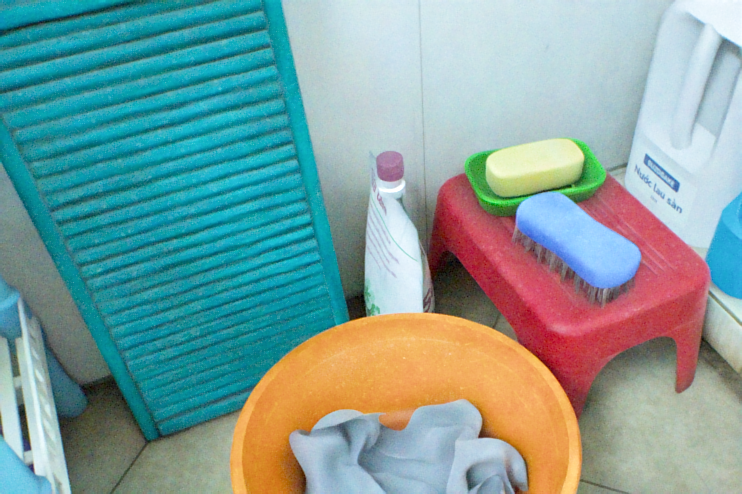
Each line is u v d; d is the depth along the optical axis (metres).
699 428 0.775
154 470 0.767
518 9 0.720
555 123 0.846
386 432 0.701
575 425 0.601
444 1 0.683
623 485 0.736
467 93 0.766
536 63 0.775
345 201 0.801
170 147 0.618
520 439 0.673
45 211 0.602
